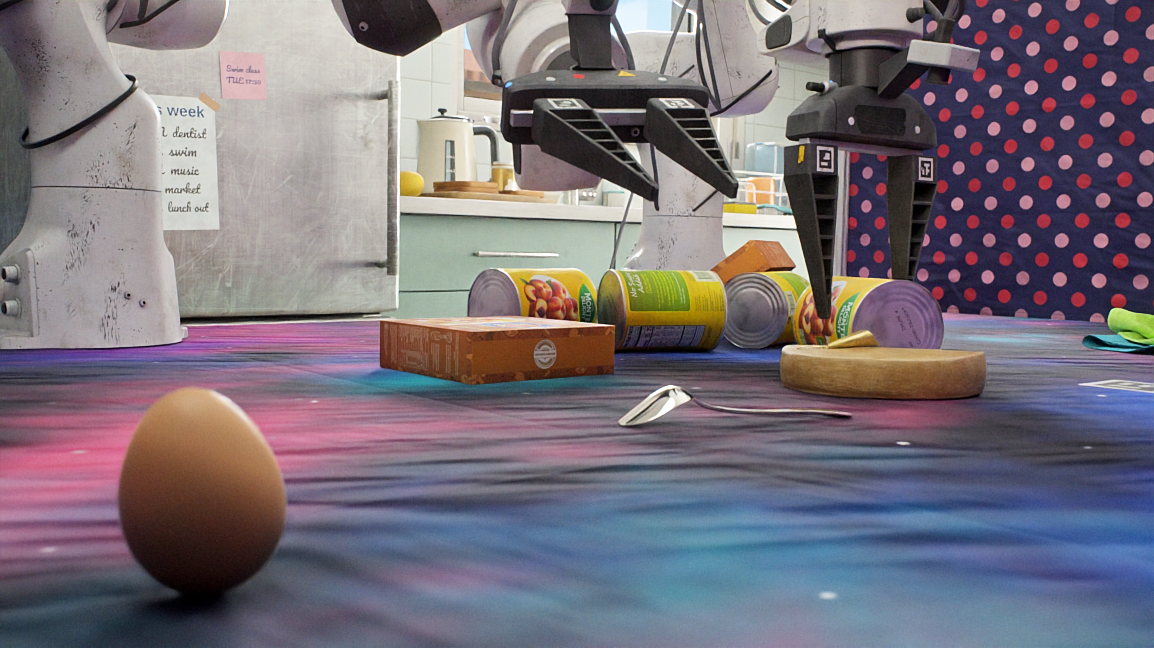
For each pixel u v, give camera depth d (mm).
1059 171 1633
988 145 1721
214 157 1729
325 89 1845
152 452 266
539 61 744
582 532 354
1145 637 264
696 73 1397
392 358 813
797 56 884
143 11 950
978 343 1158
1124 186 1559
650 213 1433
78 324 926
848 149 818
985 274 1732
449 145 2542
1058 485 440
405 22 757
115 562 312
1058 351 1075
